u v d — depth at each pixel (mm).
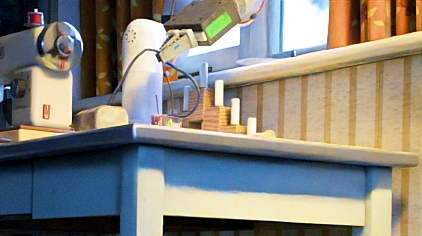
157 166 1754
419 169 2058
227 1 2188
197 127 2470
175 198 1792
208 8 2200
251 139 1820
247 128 2318
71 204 1910
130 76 2378
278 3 2647
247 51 2687
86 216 1876
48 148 1886
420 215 2052
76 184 1900
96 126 1887
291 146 1867
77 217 1917
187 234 2585
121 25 2899
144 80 2370
